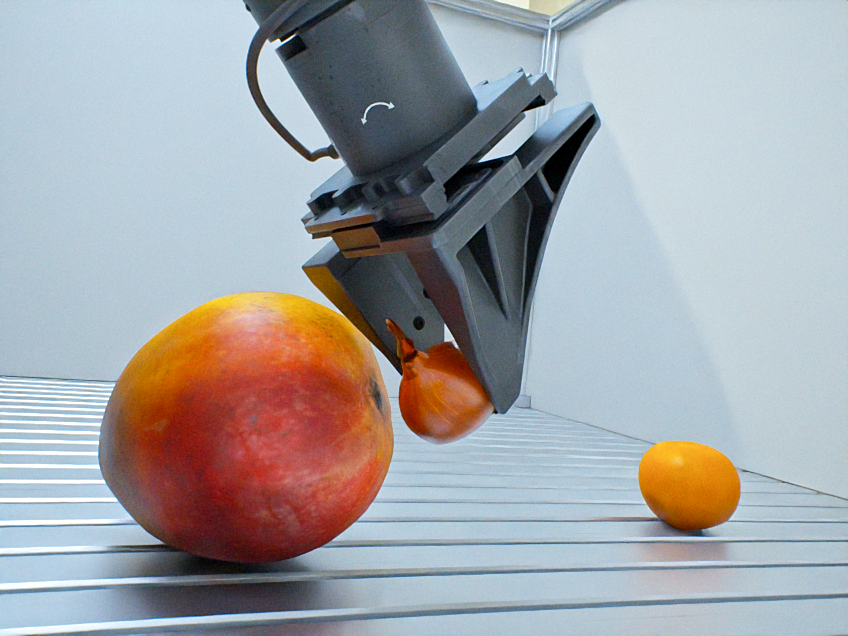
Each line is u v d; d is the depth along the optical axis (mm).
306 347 294
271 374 281
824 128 685
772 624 319
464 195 260
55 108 917
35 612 261
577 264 1038
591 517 474
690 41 866
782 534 482
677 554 410
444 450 668
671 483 453
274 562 332
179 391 280
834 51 684
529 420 962
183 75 969
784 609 340
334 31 254
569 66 1111
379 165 278
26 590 285
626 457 734
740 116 781
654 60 924
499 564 360
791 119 720
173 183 967
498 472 591
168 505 283
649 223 900
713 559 408
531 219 296
